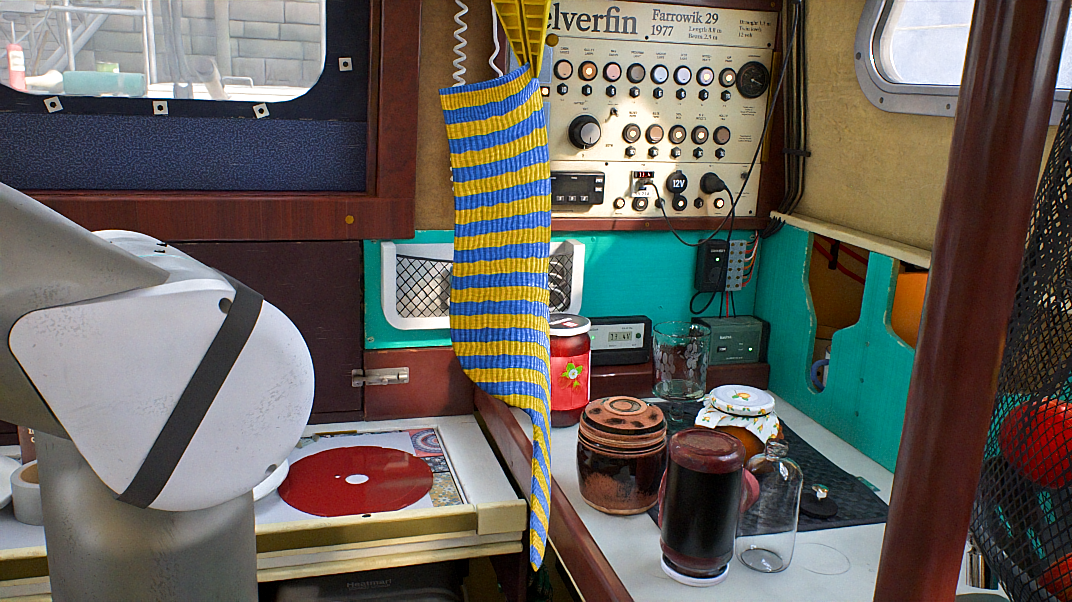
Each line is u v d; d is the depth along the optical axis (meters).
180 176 1.168
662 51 1.257
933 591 0.399
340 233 1.191
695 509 0.818
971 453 0.382
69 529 0.491
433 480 1.112
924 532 0.393
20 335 0.370
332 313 1.225
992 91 0.344
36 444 0.507
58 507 0.497
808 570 0.880
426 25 1.172
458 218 0.617
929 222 1.068
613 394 1.318
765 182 1.356
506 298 0.646
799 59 1.264
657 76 1.259
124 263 0.413
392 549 1.016
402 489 1.077
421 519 0.997
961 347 0.369
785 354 1.345
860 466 1.129
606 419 0.957
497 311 0.646
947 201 0.368
